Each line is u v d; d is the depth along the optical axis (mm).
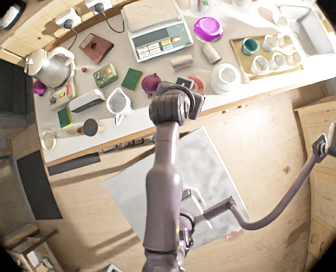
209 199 786
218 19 653
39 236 1672
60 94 677
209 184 788
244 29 642
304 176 331
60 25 557
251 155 1499
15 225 1775
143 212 814
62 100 676
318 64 602
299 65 608
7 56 558
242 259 1475
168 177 217
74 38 715
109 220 1612
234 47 620
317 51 733
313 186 1275
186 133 1556
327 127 976
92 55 674
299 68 608
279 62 605
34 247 1184
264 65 597
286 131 1465
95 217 1627
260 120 1495
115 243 1605
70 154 706
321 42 659
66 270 1677
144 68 679
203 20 612
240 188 1503
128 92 683
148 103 675
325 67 596
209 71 656
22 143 1737
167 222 201
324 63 597
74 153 703
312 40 733
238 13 645
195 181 794
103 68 653
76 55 711
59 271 1368
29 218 1729
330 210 967
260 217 1474
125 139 681
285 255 1416
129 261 1590
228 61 649
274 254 1435
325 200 1063
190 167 797
